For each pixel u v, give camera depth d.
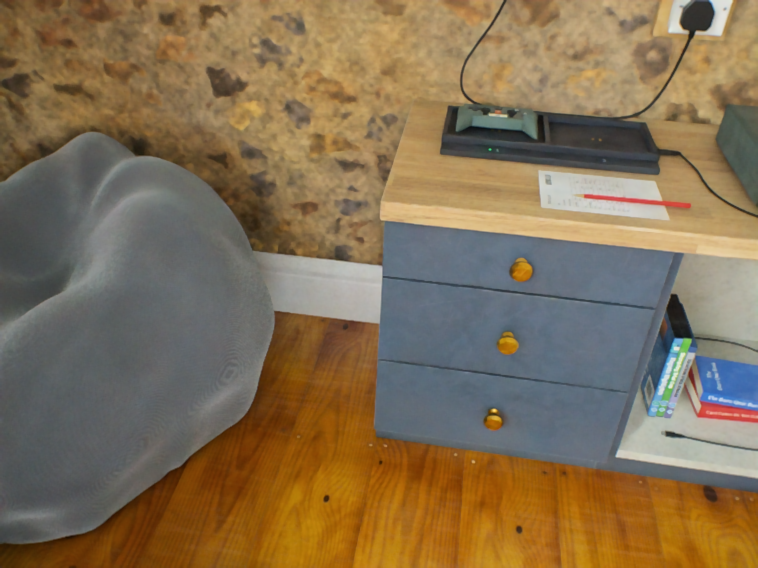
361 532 1.216
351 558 1.174
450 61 1.364
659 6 1.248
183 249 1.159
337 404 1.467
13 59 1.500
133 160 1.255
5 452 1.029
